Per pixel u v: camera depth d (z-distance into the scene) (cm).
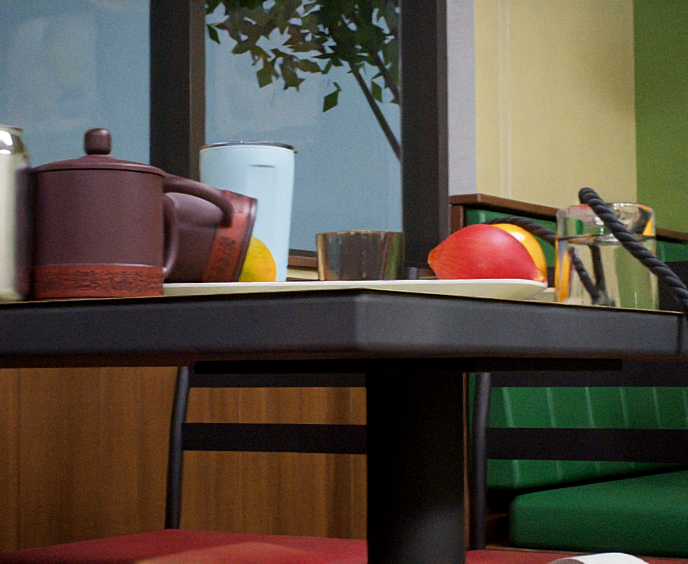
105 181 98.9
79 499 242.0
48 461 236.8
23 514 232.1
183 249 114.4
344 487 303.0
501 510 333.4
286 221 144.8
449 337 85.6
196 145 281.7
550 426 330.3
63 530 238.9
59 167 99.0
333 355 89.1
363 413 309.7
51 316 90.2
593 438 189.7
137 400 254.5
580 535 306.6
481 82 357.1
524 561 176.7
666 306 189.6
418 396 117.1
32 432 234.3
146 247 100.4
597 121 409.1
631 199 425.5
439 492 117.0
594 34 409.8
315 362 111.5
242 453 276.7
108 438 248.1
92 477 244.7
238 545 195.5
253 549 191.4
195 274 115.4
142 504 254.1
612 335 103.5
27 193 99.4
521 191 371.4
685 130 421.7
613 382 190.7
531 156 376.6
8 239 97.5
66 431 240.3
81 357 90.3
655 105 426.8
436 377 117.5
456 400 118.6
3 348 92.2
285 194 144.4
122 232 99.2
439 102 354.9
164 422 259.5
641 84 429.3
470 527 194.4
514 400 319.0
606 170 412.6
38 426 235.4
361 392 309.4
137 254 99.8
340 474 302.1
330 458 299.5
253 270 120.7
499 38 356.5
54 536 237.2
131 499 252.0
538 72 381.6
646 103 428.2
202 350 84.1
